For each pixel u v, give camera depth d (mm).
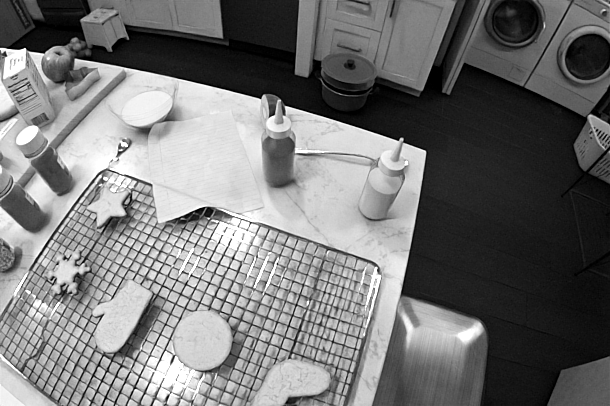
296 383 299
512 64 2258
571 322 1279
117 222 408
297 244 412
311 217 435
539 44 2025
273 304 367
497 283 1384
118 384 299
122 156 472
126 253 385
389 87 2137
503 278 1400
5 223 389
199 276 378
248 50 2256
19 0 2268
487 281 1388
